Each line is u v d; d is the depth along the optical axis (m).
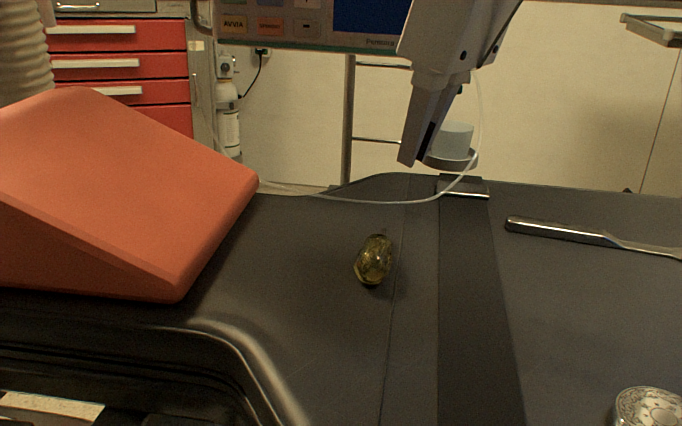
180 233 0.465
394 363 0.377
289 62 2.553
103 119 0.557
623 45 2.320
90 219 0.427
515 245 0.535
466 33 0.346
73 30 1.756
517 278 0.482
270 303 0.432
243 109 2.680
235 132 2.392
